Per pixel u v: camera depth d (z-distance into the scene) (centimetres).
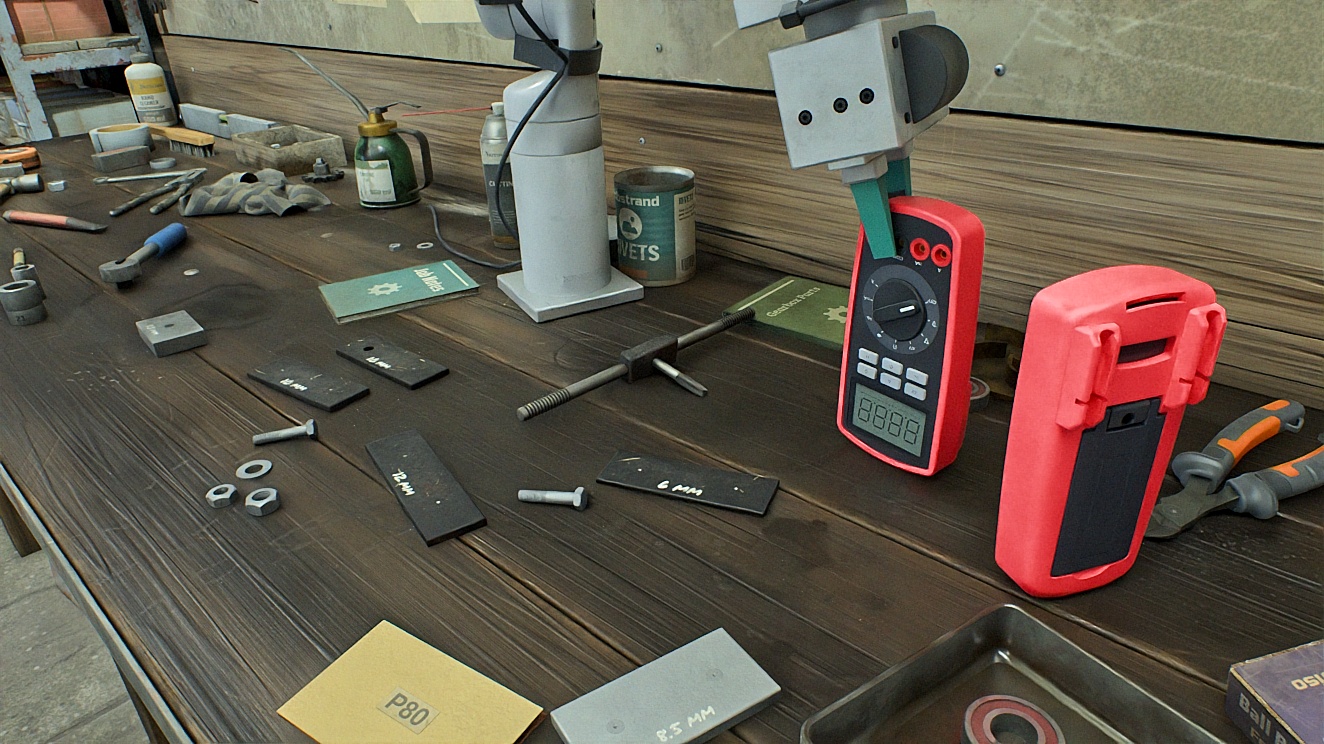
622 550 51.5
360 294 89.6
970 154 74.1
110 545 53.8
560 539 52.7
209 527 55.1
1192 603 45.7
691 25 90.2
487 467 60.4
